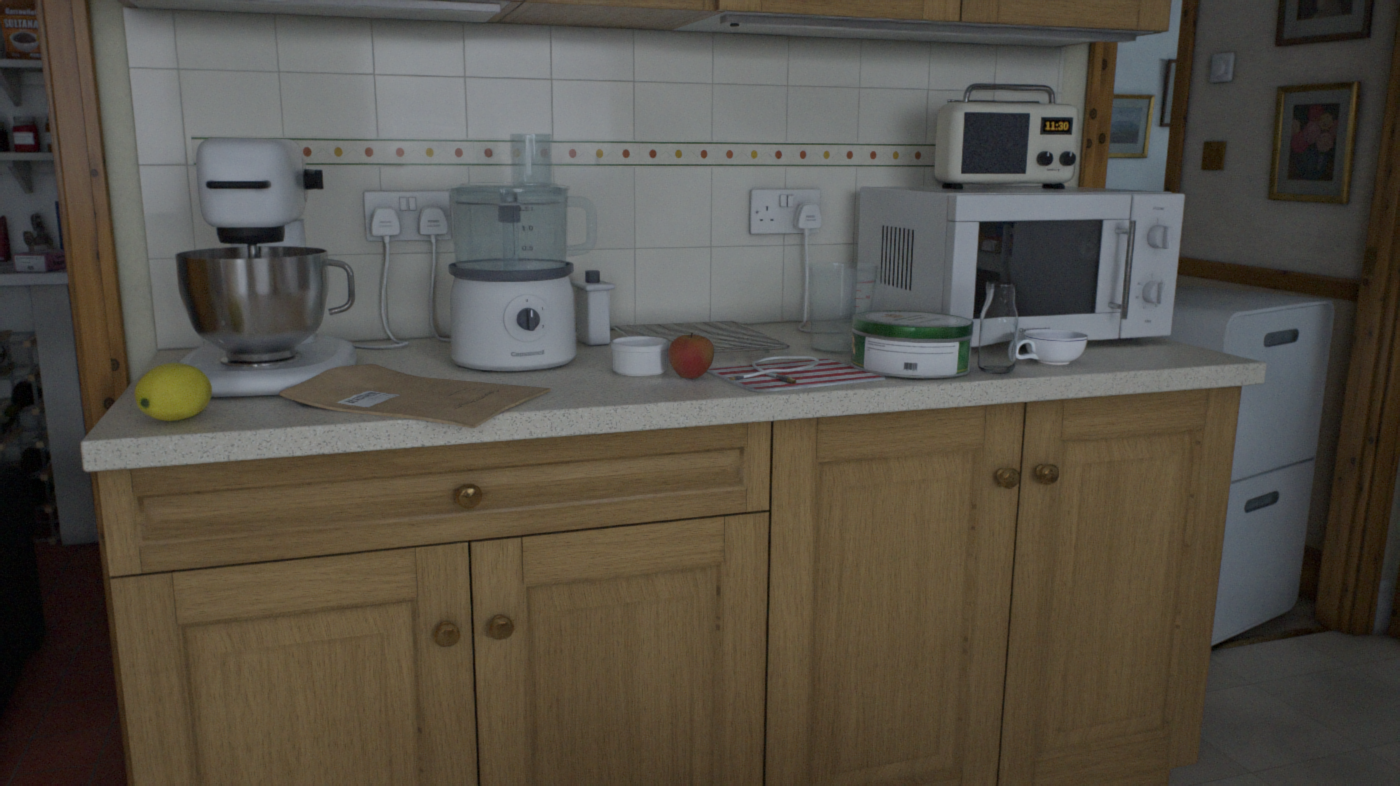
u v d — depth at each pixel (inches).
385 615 57.78
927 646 69.04
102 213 69.04
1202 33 133.74
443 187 75.68
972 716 71.29
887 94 84.60
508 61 75.28
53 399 132.42
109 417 54.38
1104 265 74.48
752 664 65.22
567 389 61.47
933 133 86.53
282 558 55.25
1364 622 113.26
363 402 57.11
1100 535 71.53
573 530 60.12
